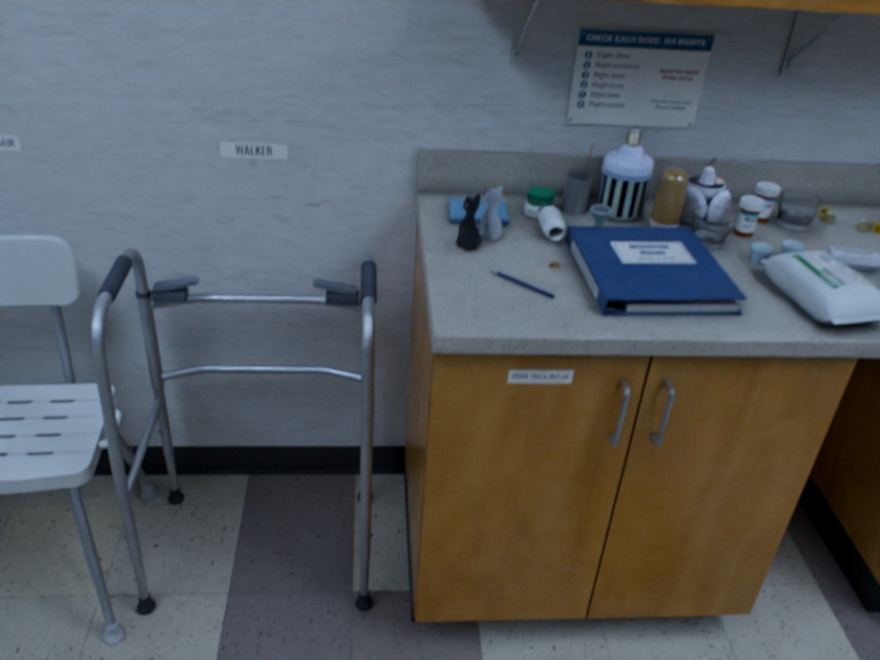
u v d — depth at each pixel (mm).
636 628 1997
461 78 1779
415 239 1987
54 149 1801
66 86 1728
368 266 1755
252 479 2341
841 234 1846
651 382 1512
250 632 1920
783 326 1494
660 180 1745
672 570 1814
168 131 1797
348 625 1952
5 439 1772
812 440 1624
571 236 1682
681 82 1812
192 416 2238
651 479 1652
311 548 2143
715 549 1785
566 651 1930
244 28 1689
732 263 1692
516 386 1494
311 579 2059
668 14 1735
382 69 1756
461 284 1548
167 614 1946
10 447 1753
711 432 1592
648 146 1897
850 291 1482
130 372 2143
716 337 1448
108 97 1747
